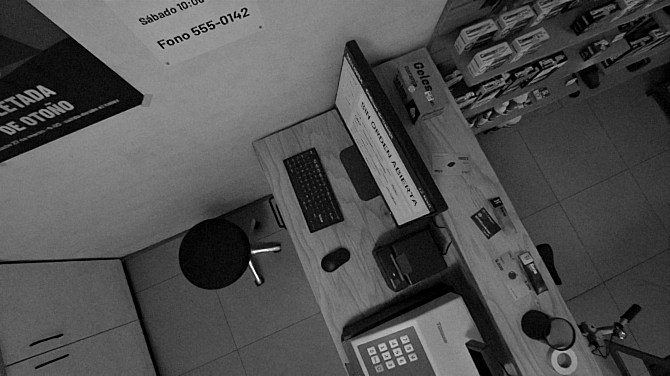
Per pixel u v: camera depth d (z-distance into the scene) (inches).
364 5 27.53
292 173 41.86
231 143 42.04
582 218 77.14
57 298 52.00
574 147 80.56
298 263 75.64
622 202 77.80
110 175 36.48
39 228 41.32
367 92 28.62
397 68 34.34
